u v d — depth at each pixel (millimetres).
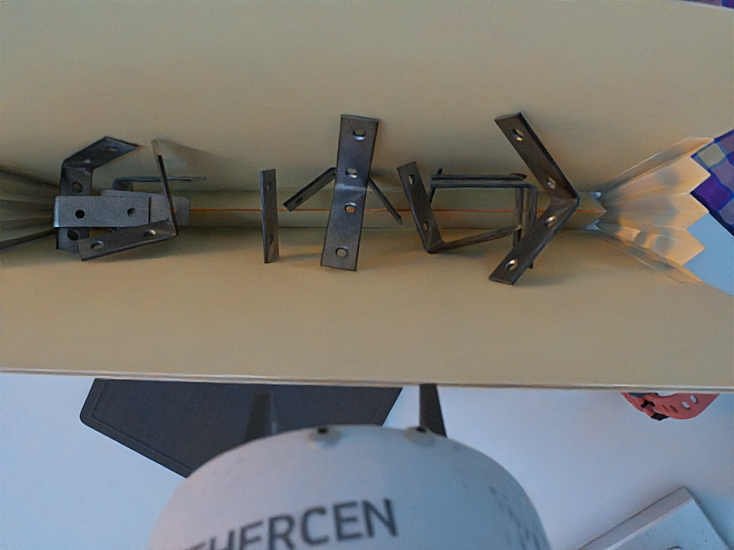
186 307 210
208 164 322
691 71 177
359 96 226
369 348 169
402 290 231
